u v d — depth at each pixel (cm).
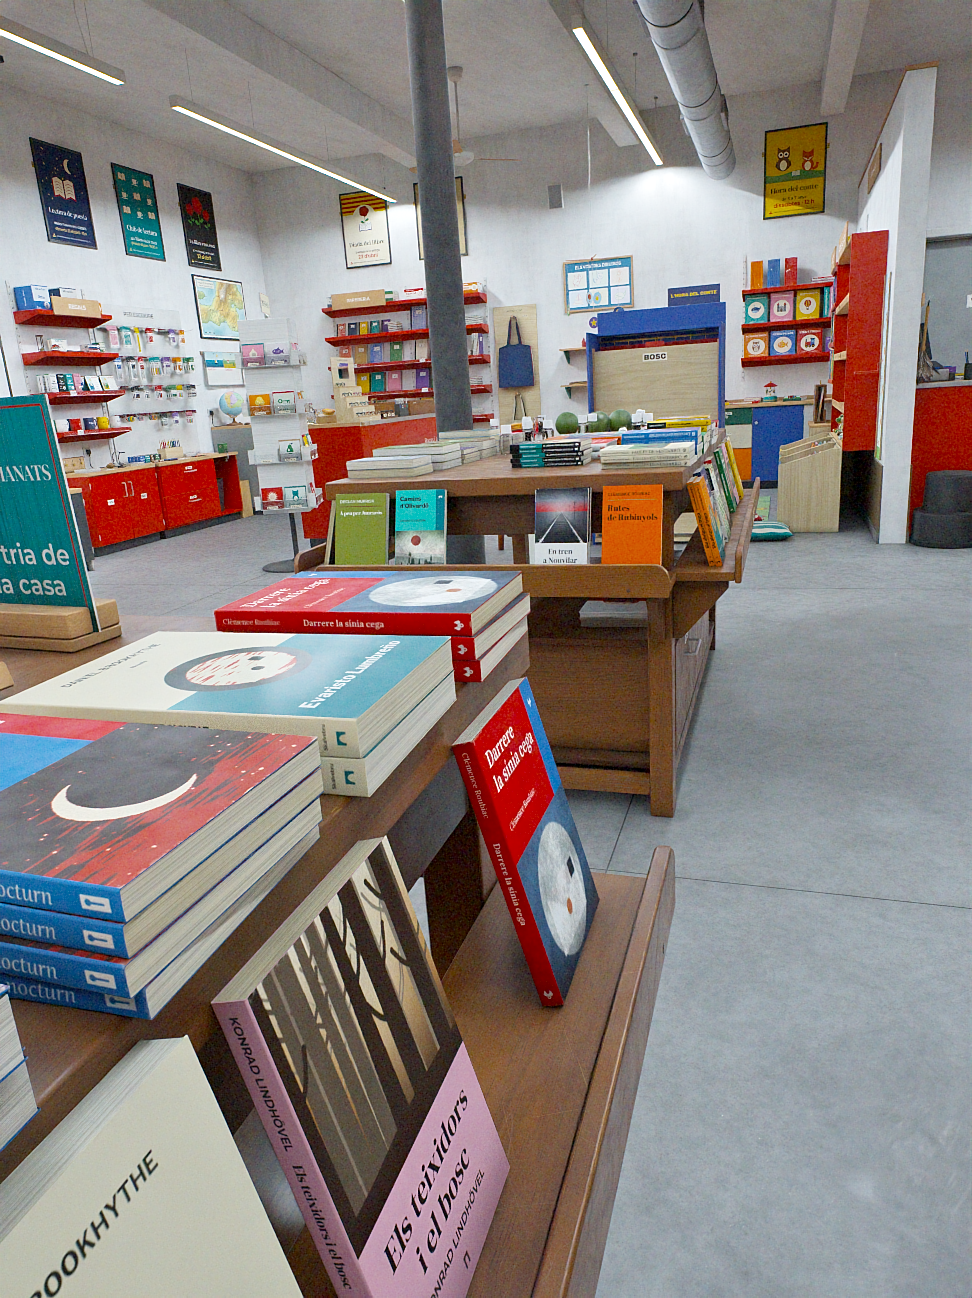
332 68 668.6
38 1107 26.7
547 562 205.3
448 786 70.7
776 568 501.7
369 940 43.2
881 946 170.2
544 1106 55.6
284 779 38.0
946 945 169.2
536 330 907.6
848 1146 127.1
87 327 735.0
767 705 296.9
